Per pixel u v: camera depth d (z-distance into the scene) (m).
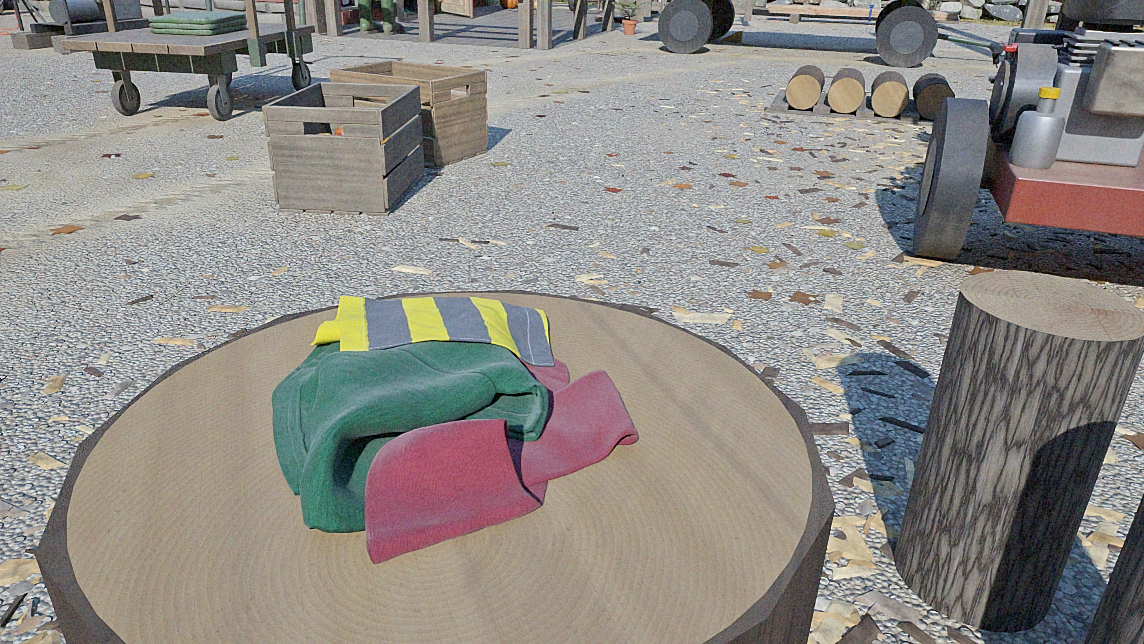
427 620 0.381
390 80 2.738
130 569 0.407
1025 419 0.826
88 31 5.490
